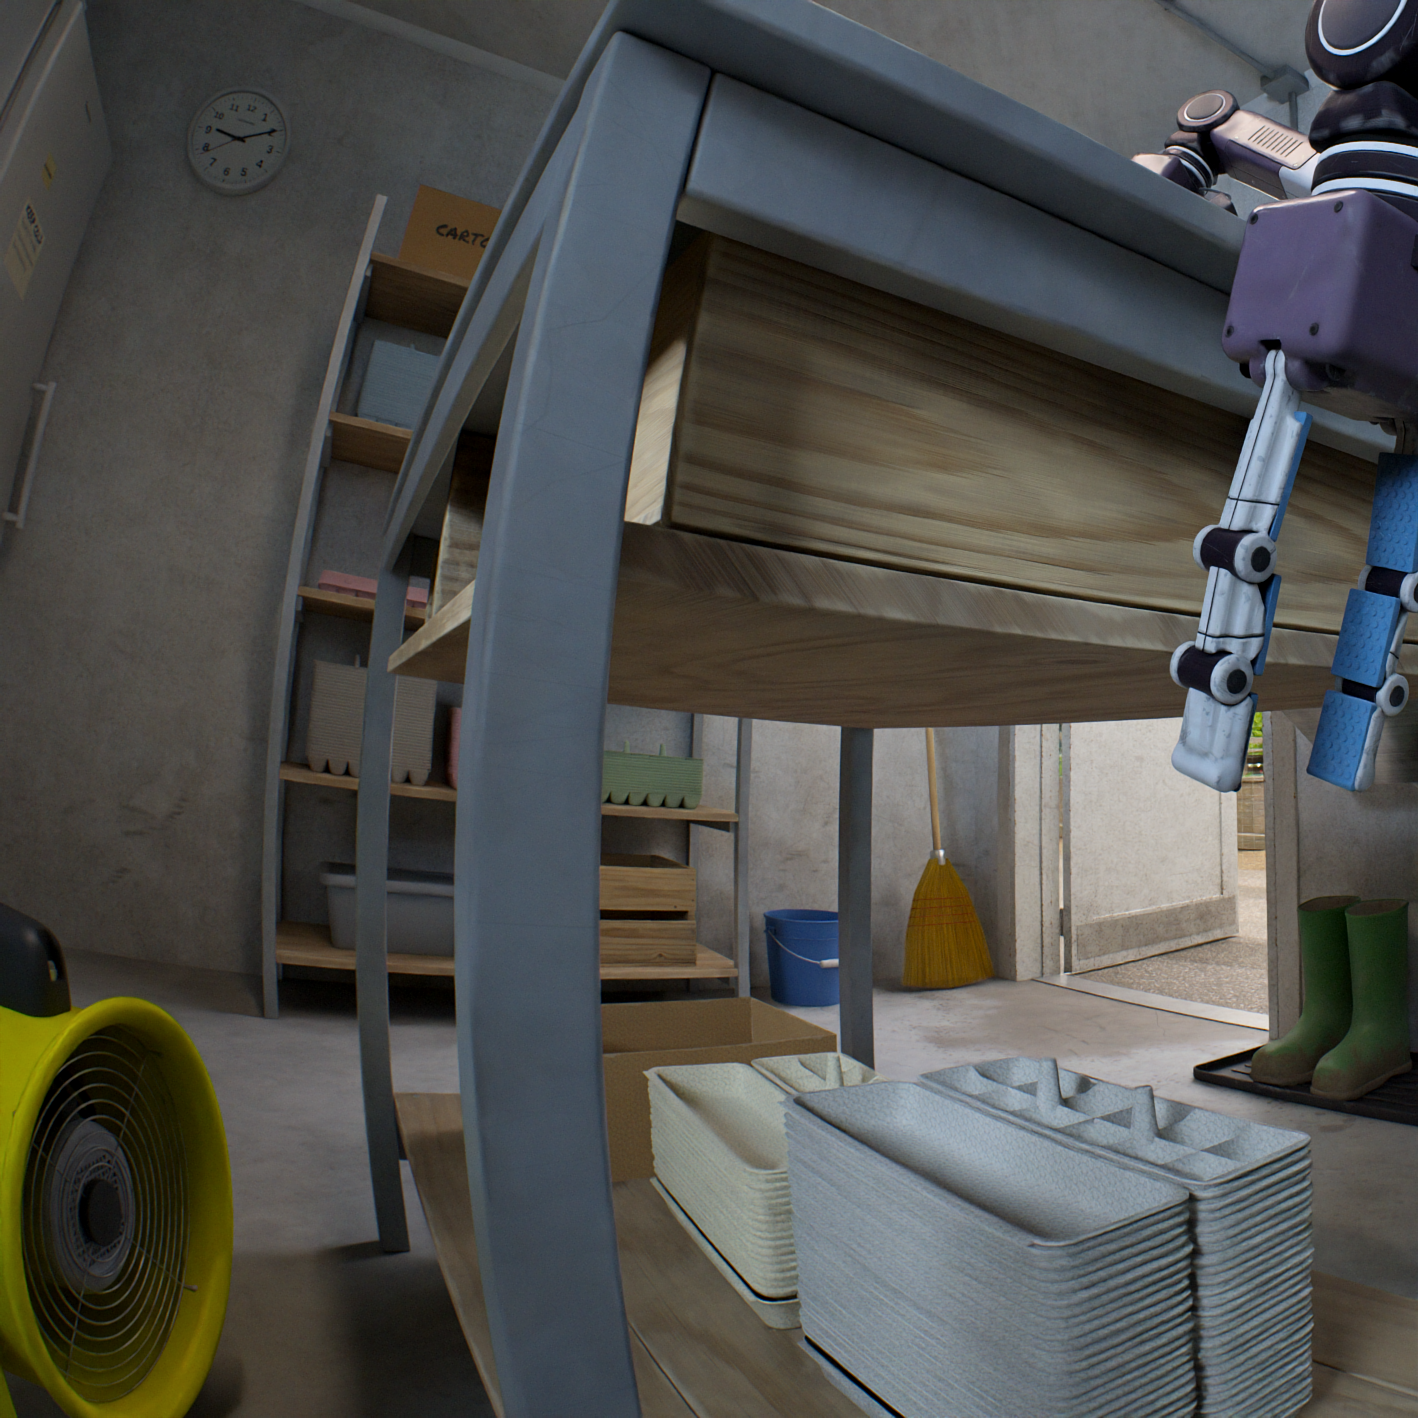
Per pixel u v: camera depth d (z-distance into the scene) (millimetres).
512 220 399
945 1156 570
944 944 2742
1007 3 2507
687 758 2271
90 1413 190
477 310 464
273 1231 652
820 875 2737
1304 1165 525
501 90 2471
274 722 1496
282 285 1932
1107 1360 394
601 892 1972
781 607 346
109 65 1564
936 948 2720
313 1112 1000
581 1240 196
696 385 336
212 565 1696
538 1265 185
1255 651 335
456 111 2358
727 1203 607
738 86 325
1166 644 471
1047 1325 383
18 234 1112
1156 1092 1806
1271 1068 1828
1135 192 420
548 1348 175
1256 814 8019
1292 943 2243
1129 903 3284
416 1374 526
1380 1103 1682
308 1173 818
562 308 265
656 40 302
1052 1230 467
